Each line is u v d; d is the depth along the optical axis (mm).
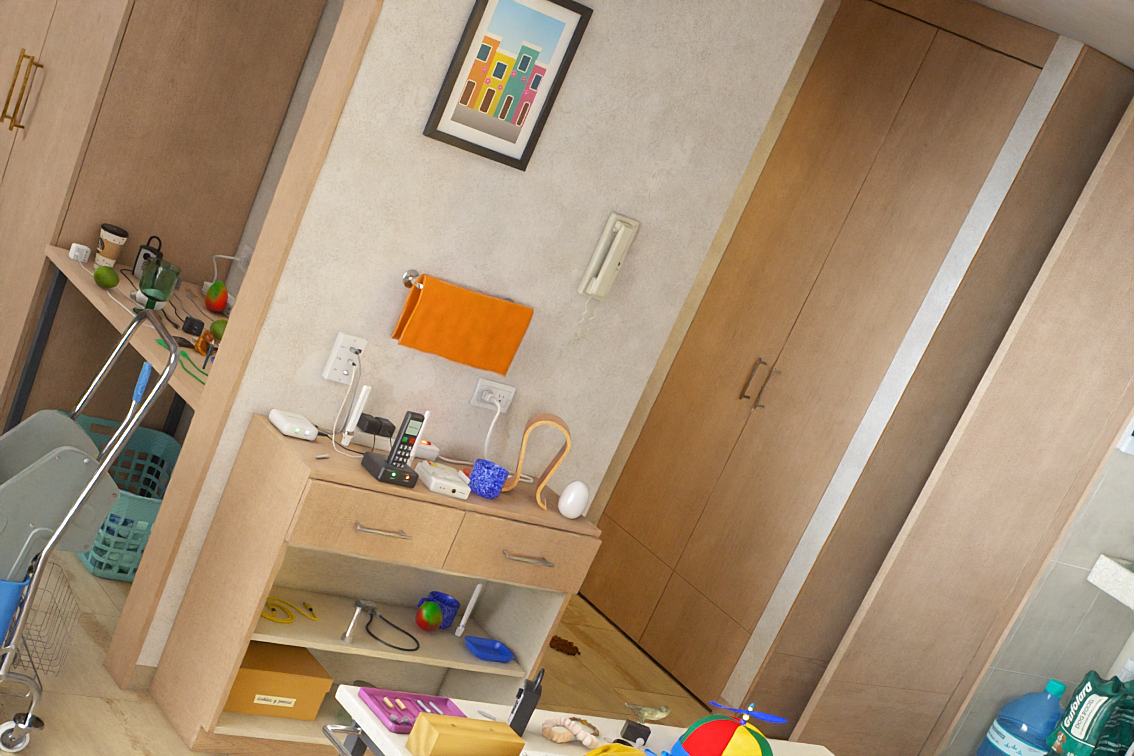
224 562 4578
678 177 4783
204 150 5538
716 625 6513
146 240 5602
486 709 3545
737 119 4776
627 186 4719
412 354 4673
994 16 5792
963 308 5850
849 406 6120
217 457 4554
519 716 3463
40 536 4065
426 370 4720
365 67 4190
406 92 4273
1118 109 5713
